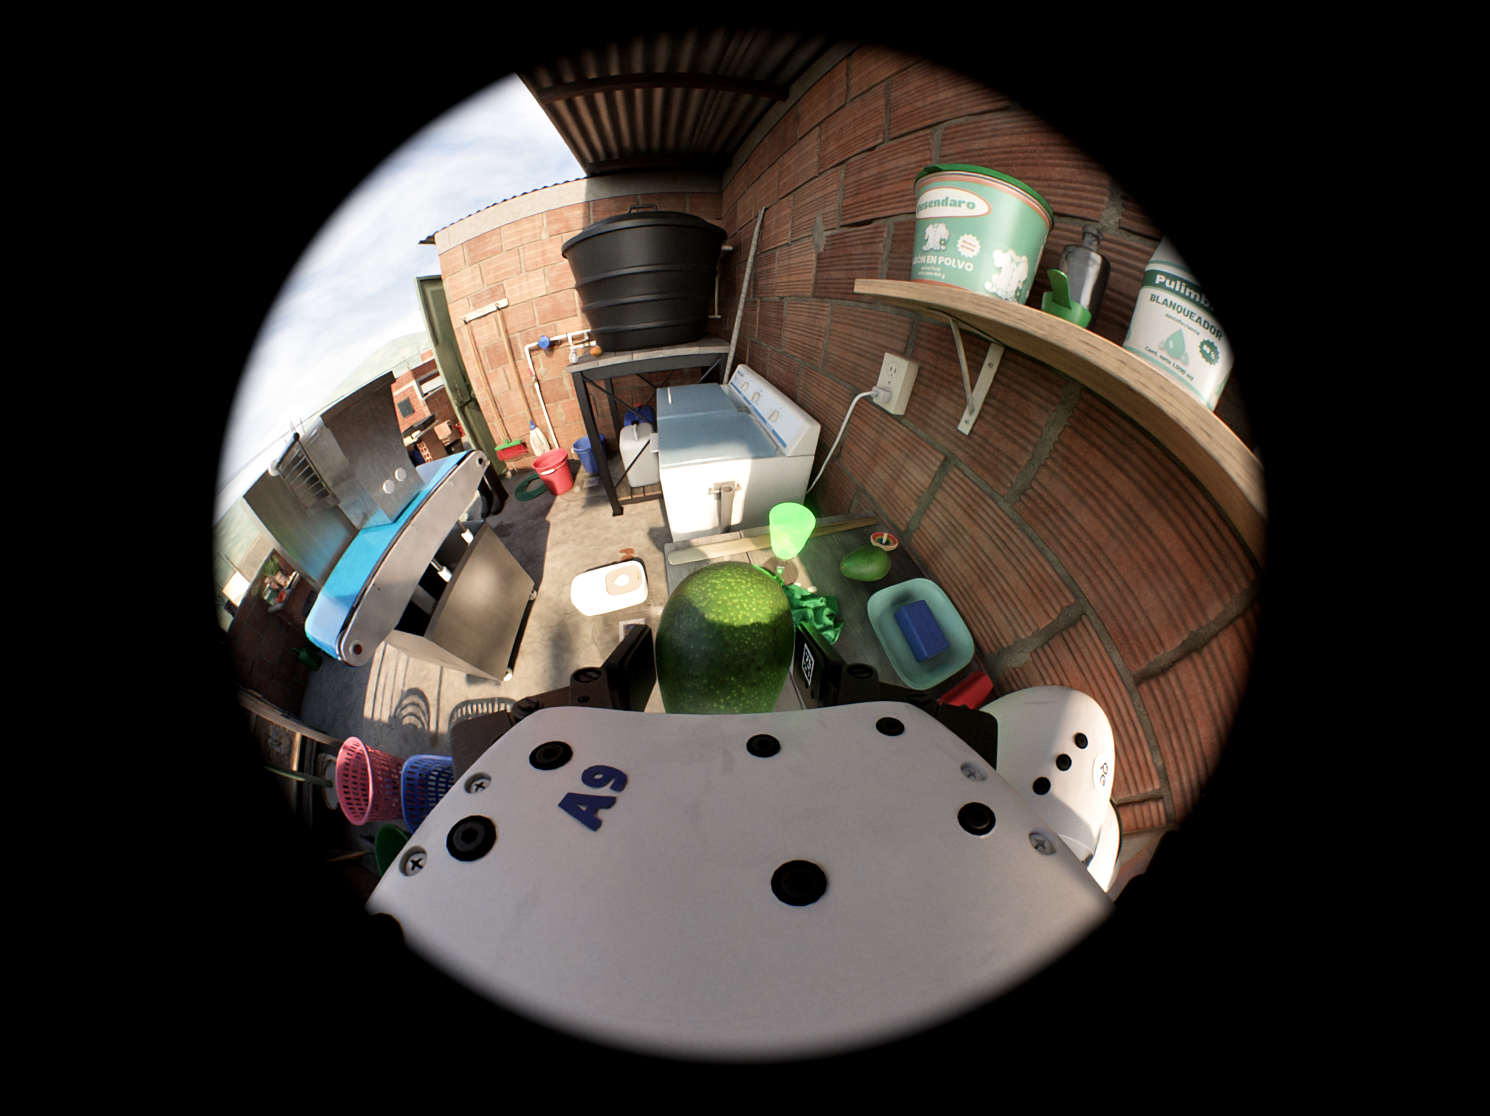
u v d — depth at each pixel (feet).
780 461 2.451
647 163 1.842
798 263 2.023
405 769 1.139
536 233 2.595
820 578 1.625
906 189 0.625
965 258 0.420
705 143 1.551
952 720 0.186
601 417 6.709
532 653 3.528
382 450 1.354
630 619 4.130
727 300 4.666
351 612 1.193
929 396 1.308
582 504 5.970
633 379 6.198
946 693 1.032
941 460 1.368
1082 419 0.517
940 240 0.435
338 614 0.825
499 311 3.462
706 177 2.652
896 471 1.766
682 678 0.323
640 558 4.967
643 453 5.239
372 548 1.390
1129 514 0.394
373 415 1.125
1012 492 0.966
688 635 0.339
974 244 0.362
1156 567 0.284
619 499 5.560
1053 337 0.277
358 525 1.460
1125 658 0.379
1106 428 0.426
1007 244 0.293
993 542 1.114
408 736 1.917
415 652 2.337
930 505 1.521
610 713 0.165
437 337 3.067
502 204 1.632
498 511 5.660
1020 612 0.959
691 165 2.281
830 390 2.303
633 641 0.324
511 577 3.483
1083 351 0.222
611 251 2.259
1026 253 0.281
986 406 0.968
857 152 0.626
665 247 2.420
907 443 1.599
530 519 5.591
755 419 3.005
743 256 3.224
